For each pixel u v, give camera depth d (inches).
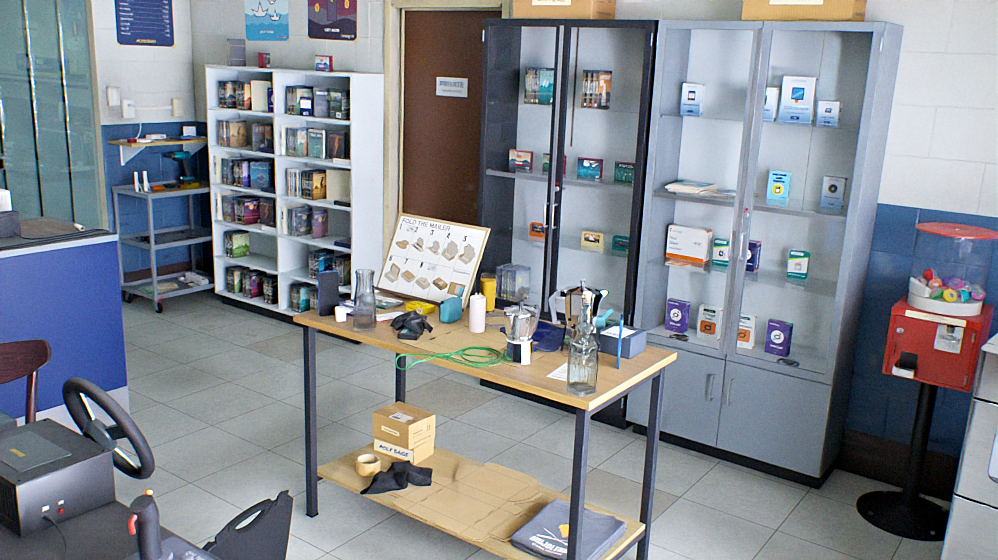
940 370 124.55
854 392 147.79
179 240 230.17
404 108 199.65
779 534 129.98
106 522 71.88
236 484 138.46
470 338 114.47
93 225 262.92
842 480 147.88
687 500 139.03
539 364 106.11
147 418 161.52
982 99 128.82
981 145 129.97
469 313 117.20
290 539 123.55
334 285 121.45
